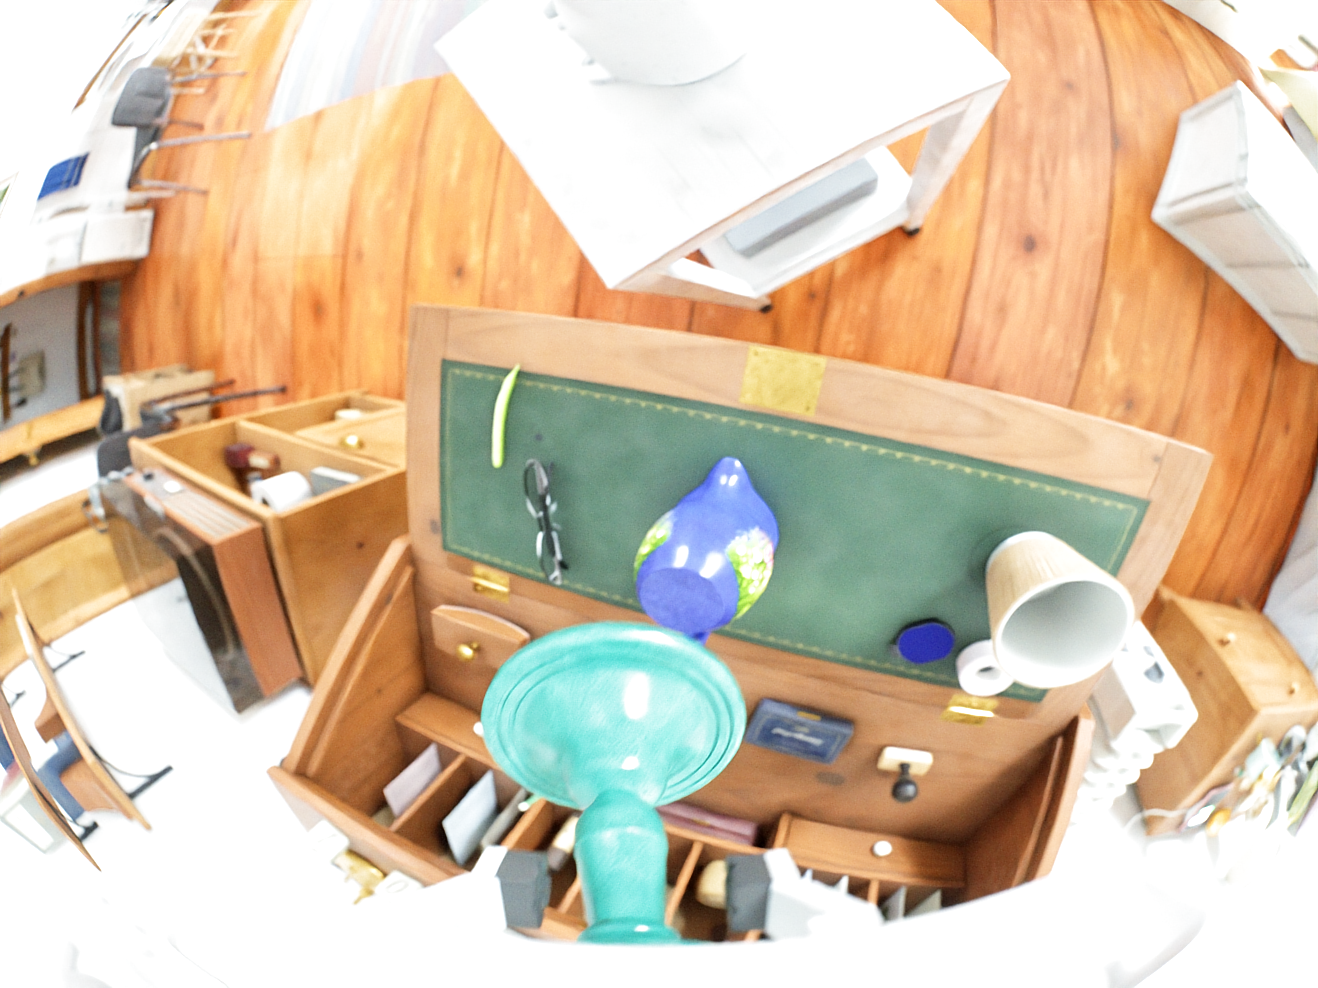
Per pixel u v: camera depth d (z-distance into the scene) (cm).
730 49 32.5
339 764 52.5
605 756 15.6
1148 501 34.7
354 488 84.0
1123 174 76.9
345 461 99.3
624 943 7.7
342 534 83.3
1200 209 59.9
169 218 170.8
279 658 72.4
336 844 39.5
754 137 36.0
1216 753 51.9
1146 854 52.7
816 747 49.9
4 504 91.1
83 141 92.1
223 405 185.8
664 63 32.9
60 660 58.0
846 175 71.0
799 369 40.9
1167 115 65.0
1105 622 31.0
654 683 18.4
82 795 27.2
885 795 51.7
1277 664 58.5
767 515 44.3
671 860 55.3
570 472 50.0
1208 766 52.2
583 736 16.7
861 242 84.5
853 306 106.2
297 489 103.0
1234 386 81.3
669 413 45.2
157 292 187.4
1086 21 61.5
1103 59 65.7
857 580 44.8
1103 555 37.2
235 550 62.4
